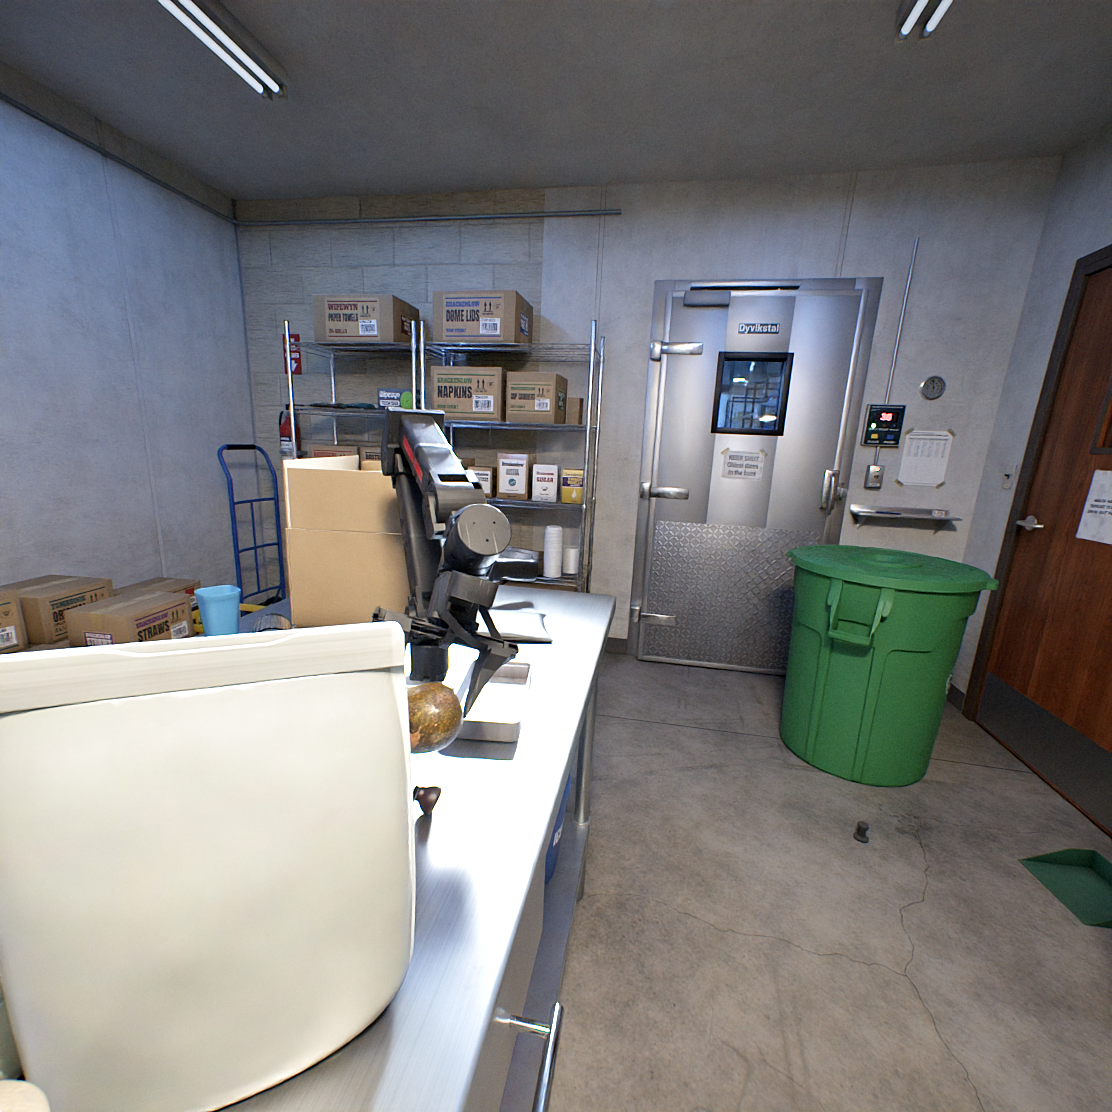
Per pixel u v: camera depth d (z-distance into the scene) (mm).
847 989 1345
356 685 319
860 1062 1192
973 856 1811
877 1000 1324
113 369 2649
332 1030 335
